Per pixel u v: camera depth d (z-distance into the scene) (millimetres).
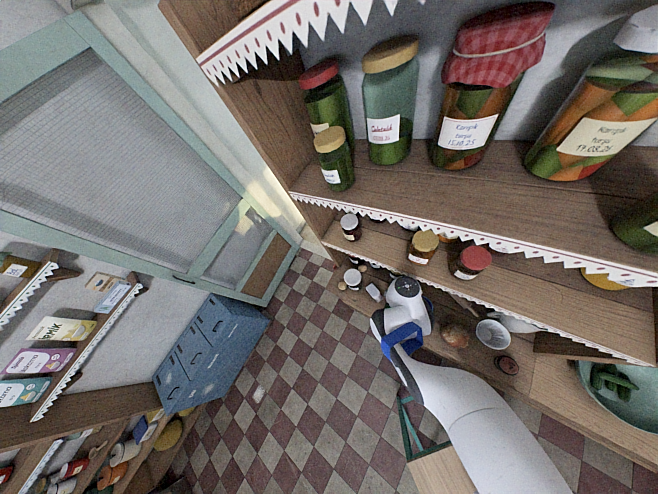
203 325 1415
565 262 220
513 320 573
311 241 2228
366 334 1509
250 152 1443
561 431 897
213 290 1361
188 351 1344
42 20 557
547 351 529
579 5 172
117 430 1029
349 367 1434
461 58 201
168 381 1276
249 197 1414
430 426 1104
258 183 1610
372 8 260
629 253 183
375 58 243
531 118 274
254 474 1296
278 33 162
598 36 182
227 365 1509
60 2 545
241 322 1483
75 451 1060
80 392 1007
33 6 532
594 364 516
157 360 1358
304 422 1356
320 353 1565
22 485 714
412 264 545
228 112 1204
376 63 242
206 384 1374
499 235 244
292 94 386
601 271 202
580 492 780
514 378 574
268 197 1759
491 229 251
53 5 562
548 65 220
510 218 248
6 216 548
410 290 456
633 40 135
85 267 881
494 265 467
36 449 791
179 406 1220
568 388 517
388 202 340
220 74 240
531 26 156
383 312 488
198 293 1478
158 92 815
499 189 274
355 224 574
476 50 185
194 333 1407
